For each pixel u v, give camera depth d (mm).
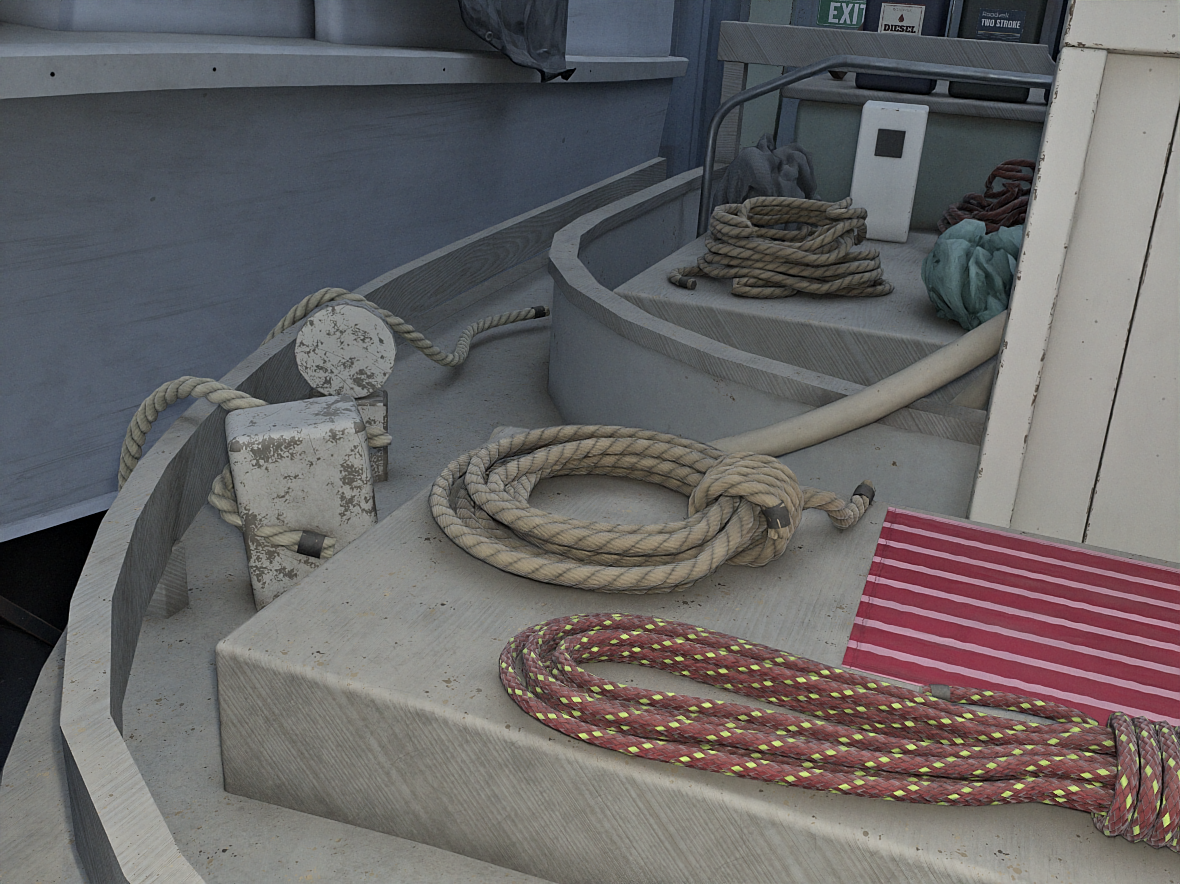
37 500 2479
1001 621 909
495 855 778
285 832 814
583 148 4189
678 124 6029
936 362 1179
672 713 733
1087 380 1107
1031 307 1091
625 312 1482
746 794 695
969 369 1184
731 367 1319
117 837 590
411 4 3003
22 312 2252
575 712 732
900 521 1072
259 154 2555
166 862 574
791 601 920
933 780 702
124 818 604
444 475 1031
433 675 792
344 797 814
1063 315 1102
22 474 2426
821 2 5336
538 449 1099
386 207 3097
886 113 2129
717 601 912
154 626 1114
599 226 2031
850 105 3029
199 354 2707
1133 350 1089
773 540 949
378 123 2886
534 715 732
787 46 2661
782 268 1734
